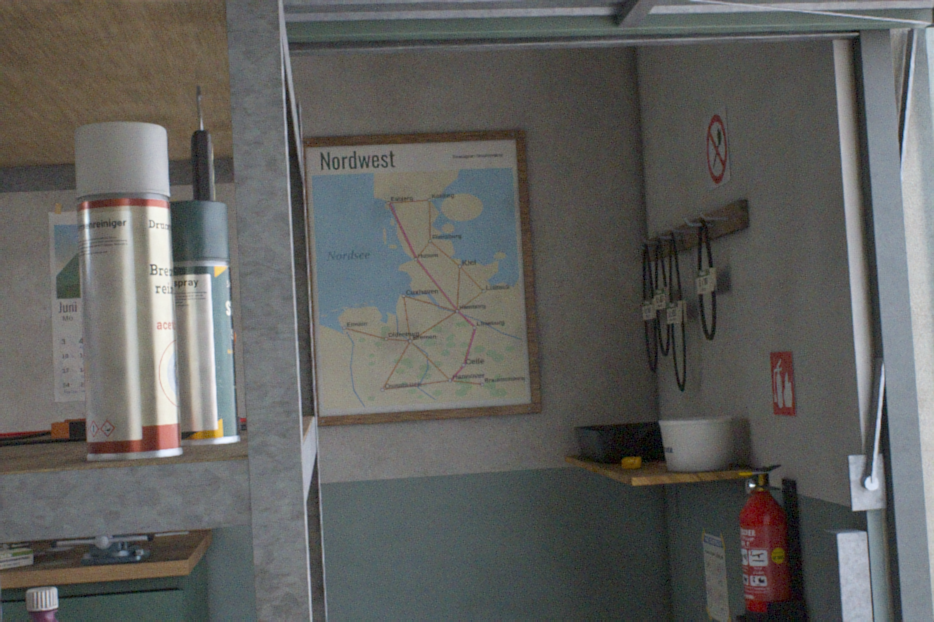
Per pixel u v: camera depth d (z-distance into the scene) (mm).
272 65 874
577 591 4241
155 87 1318
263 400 862
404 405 4205
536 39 2629
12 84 1271
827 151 2763
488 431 4238
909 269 2693
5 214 4112
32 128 1485
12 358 4090
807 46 2844
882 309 2639
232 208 4188
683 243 3823
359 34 2504
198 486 856
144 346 915
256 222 867
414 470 4206
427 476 4209
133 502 851
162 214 935
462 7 2492
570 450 4263
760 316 3246
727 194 3458
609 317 4301
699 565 3915
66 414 4099
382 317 4213
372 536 4180
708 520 3795
